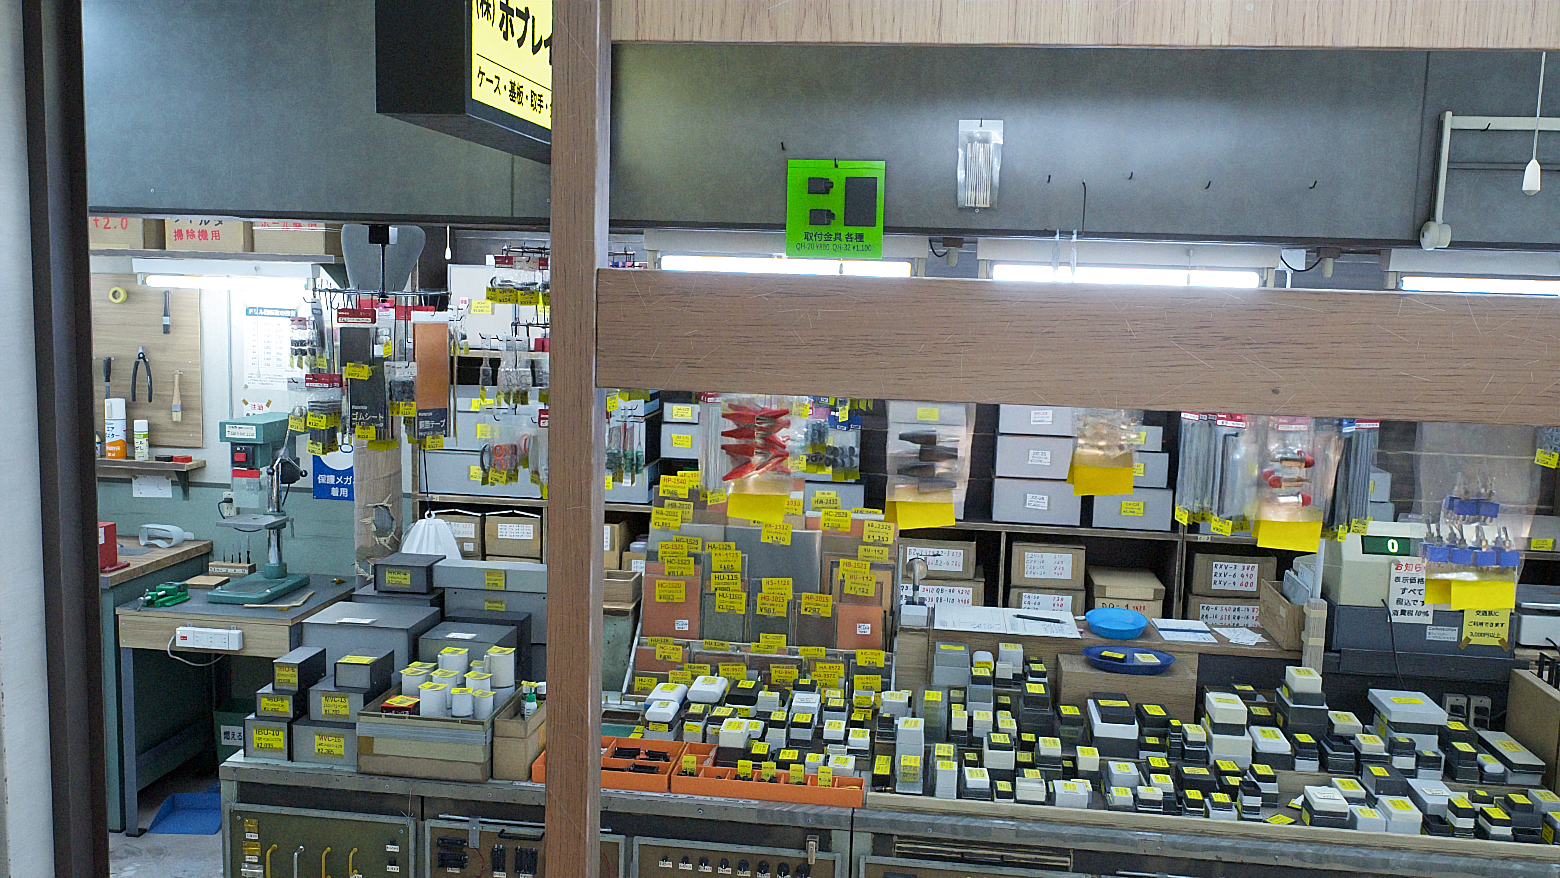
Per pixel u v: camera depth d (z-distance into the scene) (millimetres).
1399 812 2593
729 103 2651
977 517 4015
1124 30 923
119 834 4155
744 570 3382
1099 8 923
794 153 2647
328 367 3148
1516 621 3000
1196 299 904
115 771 4140
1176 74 2538
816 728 3011
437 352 3027
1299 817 2688
